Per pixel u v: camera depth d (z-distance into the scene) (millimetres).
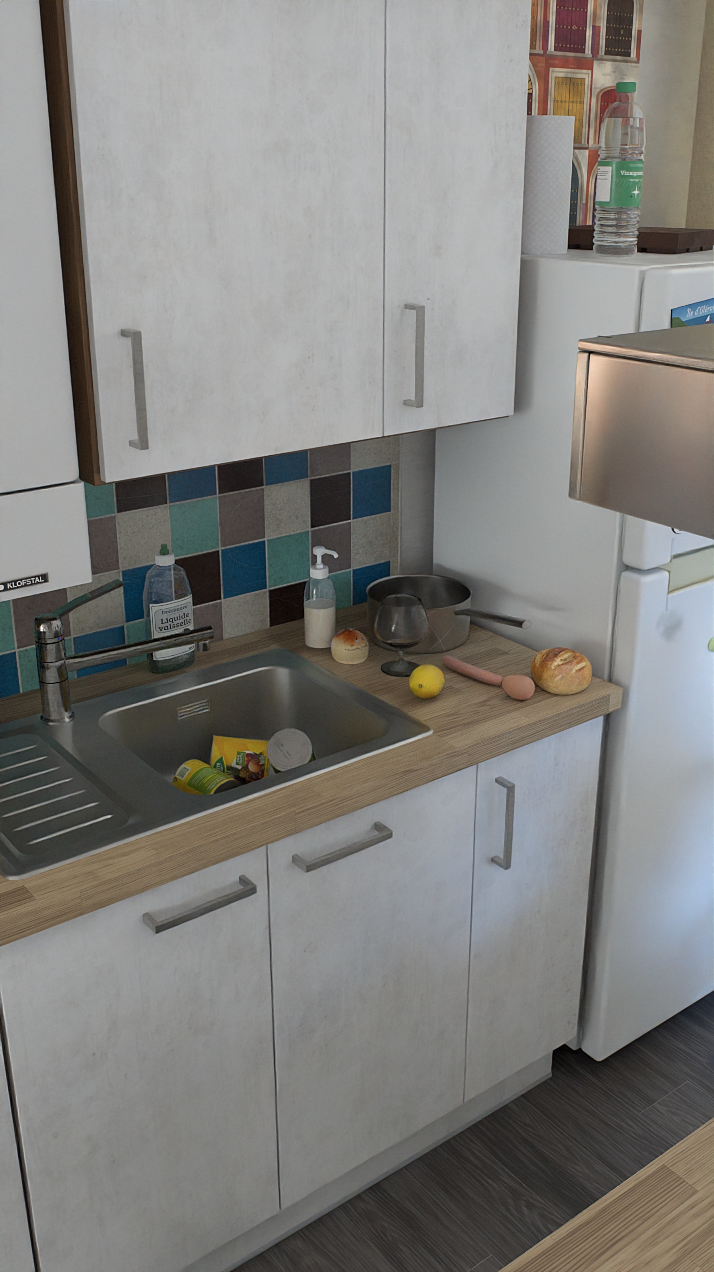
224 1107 1810
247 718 2161
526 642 2296
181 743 2087
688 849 2369
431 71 1788
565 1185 2190
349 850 1759
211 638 2006
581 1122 2335
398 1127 2091
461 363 1994
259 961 1764
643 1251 1001
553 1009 2279
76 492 1606
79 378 1637
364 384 1884
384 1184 2194
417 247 1869
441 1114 2158
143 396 1618
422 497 2500
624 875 2256
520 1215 2127
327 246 1768
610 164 1999
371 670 2152
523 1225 2107
